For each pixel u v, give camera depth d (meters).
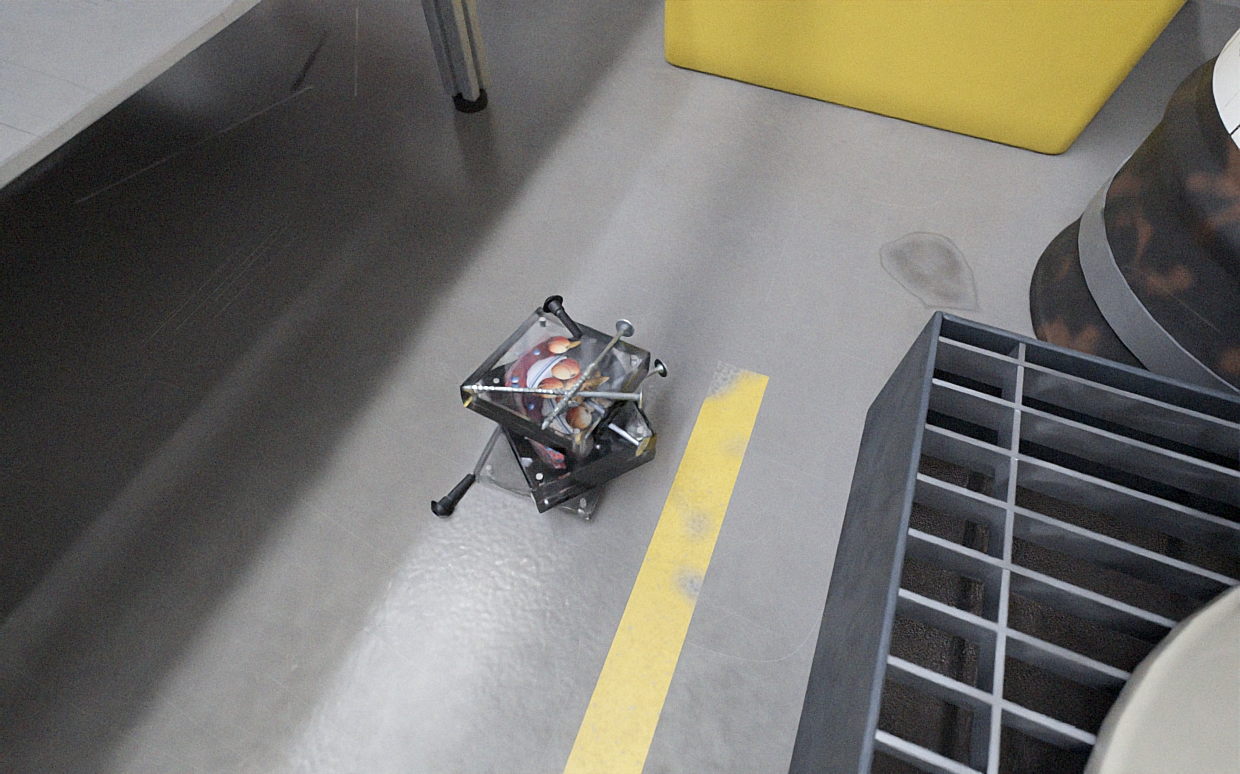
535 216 0.710
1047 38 0.676
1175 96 0.513
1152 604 0.492
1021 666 0.466
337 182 0.734
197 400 0.581
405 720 0.449
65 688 0.457
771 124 0.802
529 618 0.486
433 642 0.476
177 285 0.650
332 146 0.767
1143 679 0.319
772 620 0.488
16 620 0.480
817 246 0.693
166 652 0.470
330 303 0.641
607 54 0.876
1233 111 0.440
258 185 0.729
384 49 0.874
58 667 0.464
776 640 0.480
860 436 0.572
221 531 0.517
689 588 0.499
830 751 0.360
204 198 0.717
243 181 0.732
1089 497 0.404
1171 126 0.492
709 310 0.644
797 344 0.624
